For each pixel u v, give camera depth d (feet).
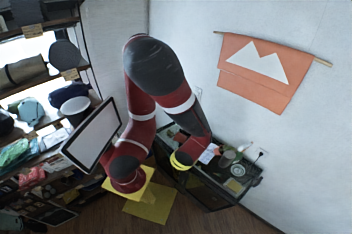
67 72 1.532
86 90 2.183
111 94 3.710
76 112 0.908
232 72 2.015
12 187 1.726
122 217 3.645
